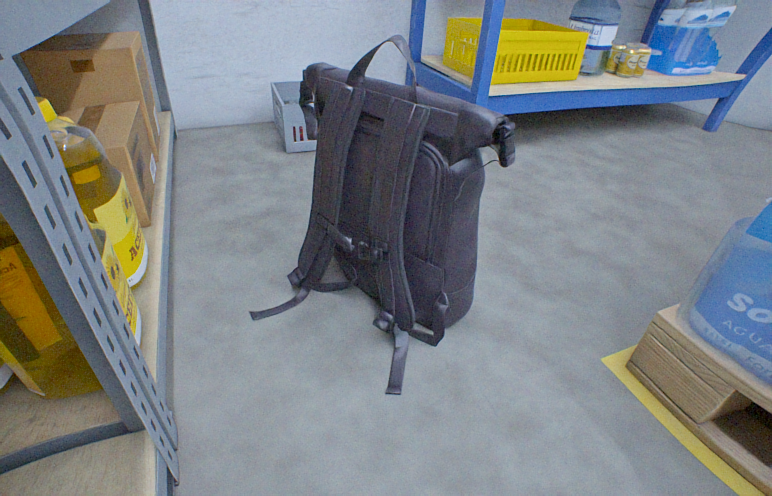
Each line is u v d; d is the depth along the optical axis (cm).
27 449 49.5
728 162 158.7
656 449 62.1
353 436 62.9
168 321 80.3
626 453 61.5
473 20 154.0
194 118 161.1
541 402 68.8
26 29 35.6
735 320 56.9
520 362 75.5
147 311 68.7
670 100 167.2
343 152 69.9
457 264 72.6
